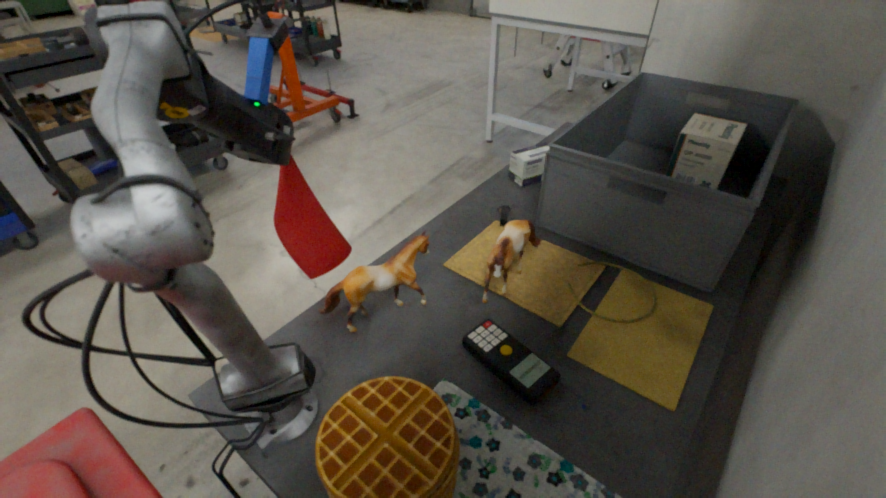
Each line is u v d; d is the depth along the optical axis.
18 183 2.863
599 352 0.769
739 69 1.203
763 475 0.494
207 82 0.526
